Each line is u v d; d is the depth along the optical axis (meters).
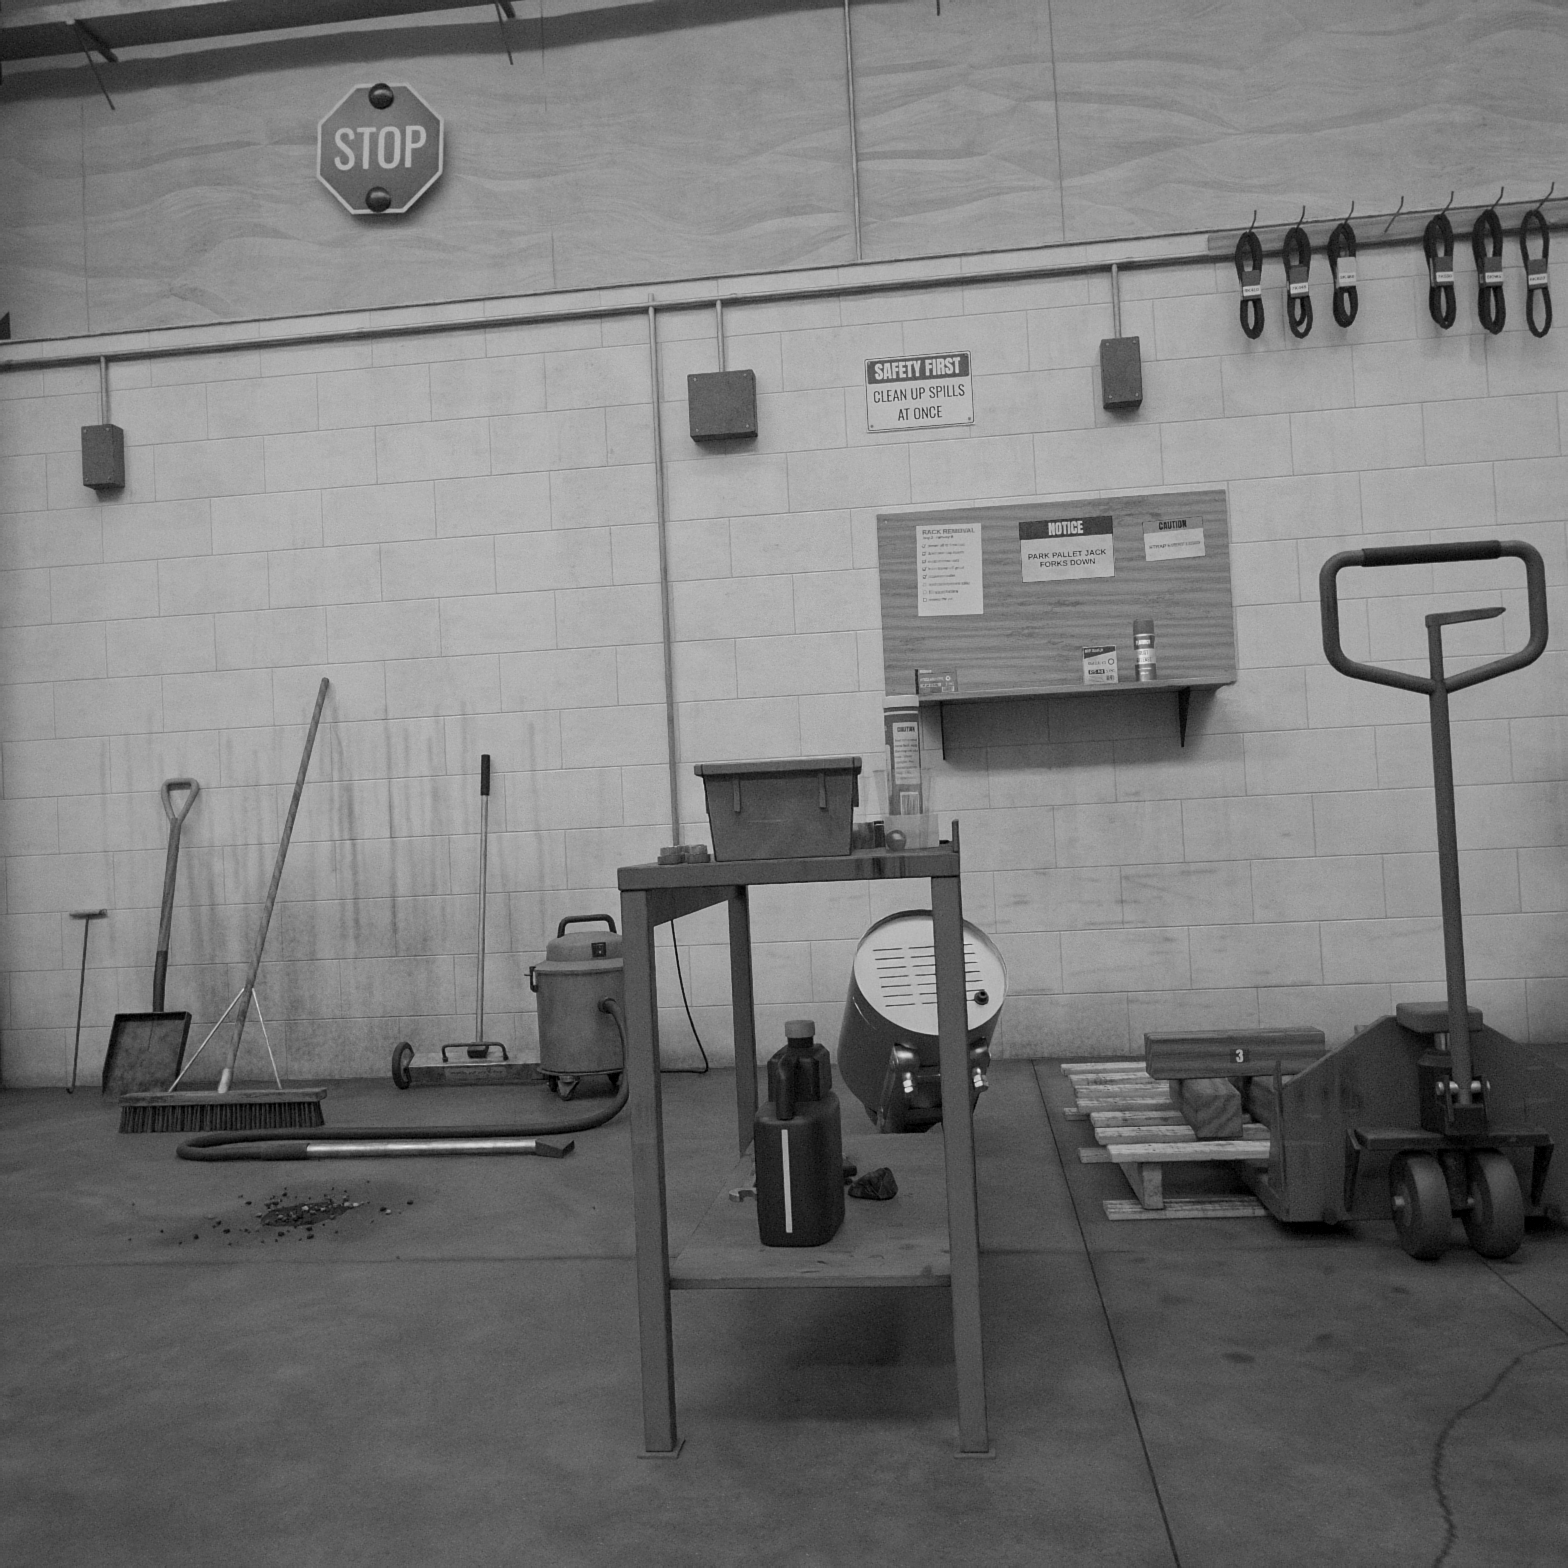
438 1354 2.262
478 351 4.991
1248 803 4.652
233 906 5.046
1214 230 4.702
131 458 5.131
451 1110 4.299
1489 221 4.554
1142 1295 2.378
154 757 5.094
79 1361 2.309
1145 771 4.692
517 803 4.936
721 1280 1.882
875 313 4.832
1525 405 4.581
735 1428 1.930
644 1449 1.869
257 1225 3.091
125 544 5.126
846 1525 1.650
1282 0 4.840
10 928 5.142
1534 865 4.545
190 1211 3.240
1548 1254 2.486
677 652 4.883
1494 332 4.508
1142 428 4.720
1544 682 4.555
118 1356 2.323
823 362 4.849
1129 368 4.660
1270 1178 2.715
